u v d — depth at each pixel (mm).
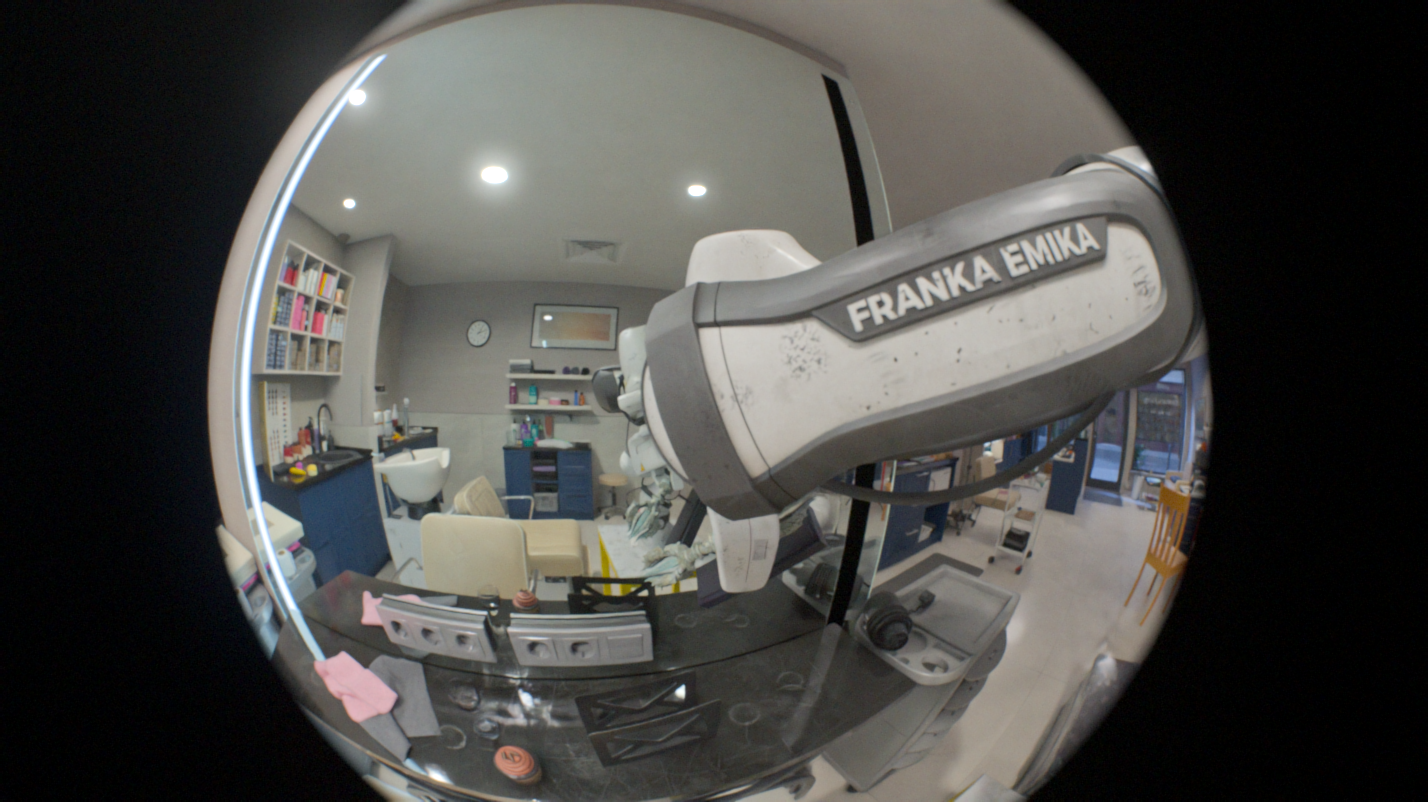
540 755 221
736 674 473
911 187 1291
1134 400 1943
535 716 299
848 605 628
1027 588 1402
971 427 68
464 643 337
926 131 824
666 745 295
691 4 408
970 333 62
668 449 137
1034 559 1744
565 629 396
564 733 282
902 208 1532
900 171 1185
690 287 128
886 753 447
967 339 63
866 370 83
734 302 107
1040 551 1826
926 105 668
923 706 433
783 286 96
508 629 358
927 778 383
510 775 148
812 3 348
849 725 309
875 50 487
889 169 1198
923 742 419
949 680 355
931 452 146
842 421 92
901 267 69
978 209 52
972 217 53
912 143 941
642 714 359
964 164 923
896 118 818
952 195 1217
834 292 83
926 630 517
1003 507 2307
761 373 101
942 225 60
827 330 88
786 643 560
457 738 181
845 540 598
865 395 85
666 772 241
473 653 329
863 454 92
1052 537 1975
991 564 1949
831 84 552
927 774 405
